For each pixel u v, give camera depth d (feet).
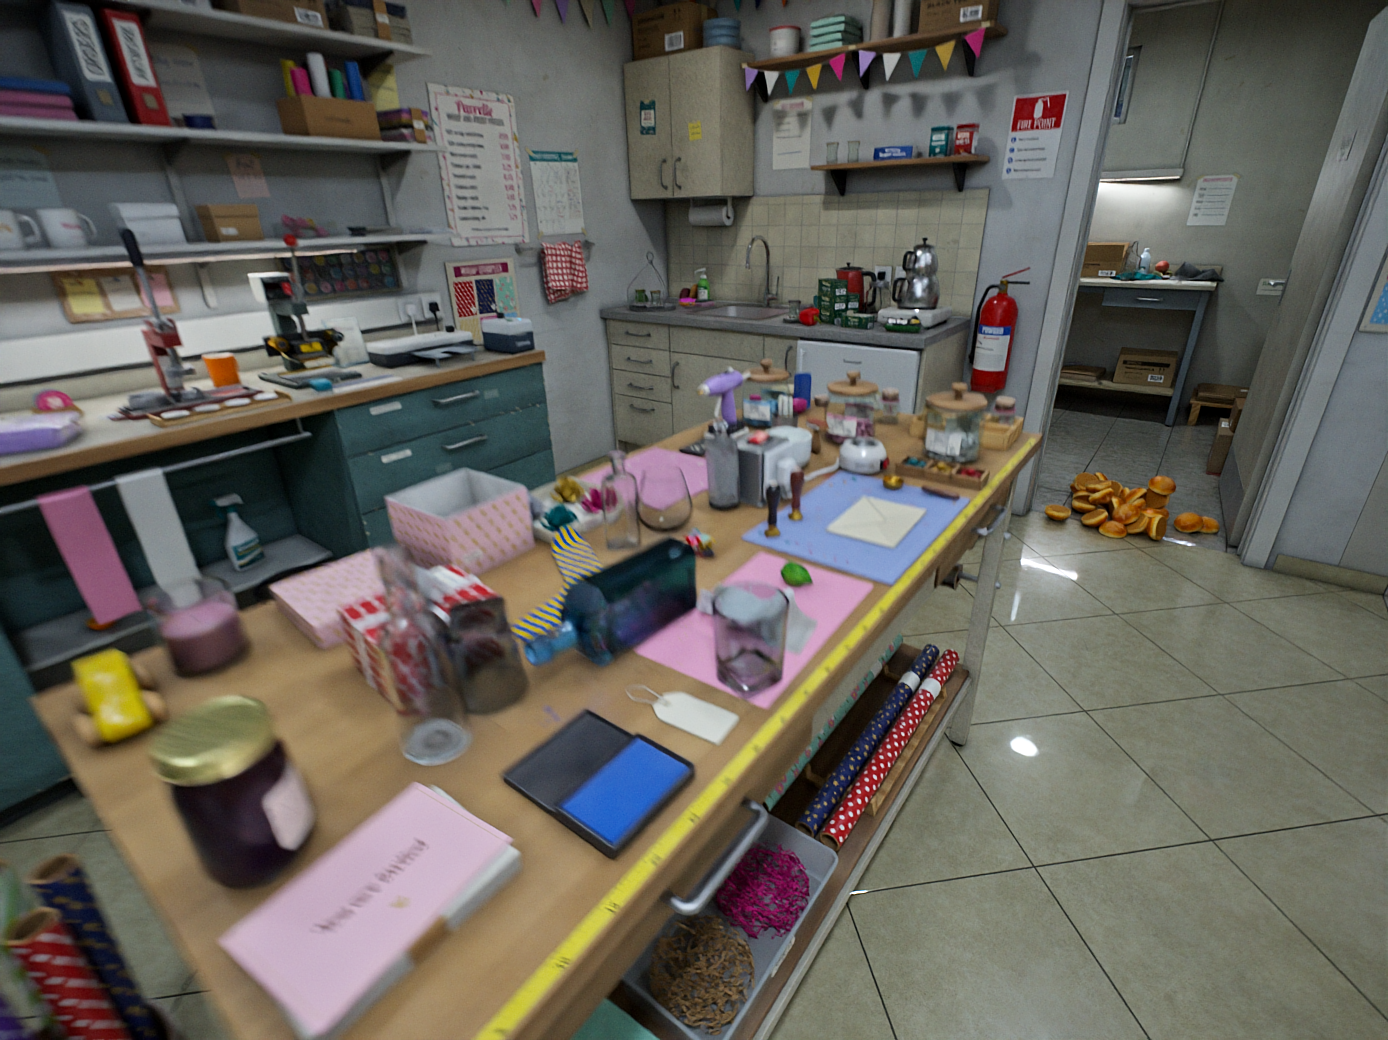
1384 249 7.177
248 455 7.718
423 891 1.601
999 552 5.185
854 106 9.944
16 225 5.625
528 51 9.561
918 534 3.424
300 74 6.907
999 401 4.762
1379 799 5.428
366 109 7.396
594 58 10.492
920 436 4.908
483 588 2.531
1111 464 12.493
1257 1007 4.052
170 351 6.006
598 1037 3.039
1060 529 10.050
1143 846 5.080
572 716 2.255
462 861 1.673
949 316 9.644
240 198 7.246
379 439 7.019
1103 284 14.214
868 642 2.693
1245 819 5.281
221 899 1.672
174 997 4.240
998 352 9.428
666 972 3.364
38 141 5.959
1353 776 5.649
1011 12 8.436
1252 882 4.799
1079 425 14.726
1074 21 8.099
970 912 4.636
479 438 7.858
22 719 5.229
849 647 2.573
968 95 9.024
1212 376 15.249
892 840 5.177
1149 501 10.297
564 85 10.171
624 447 13.136
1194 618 7.834
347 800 1.949
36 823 5.503
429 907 1.563
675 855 1.777
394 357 7.572
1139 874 4.869
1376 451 7.800
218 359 6.752
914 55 8.696
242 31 6.575
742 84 10.490
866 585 2.993
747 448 3.754
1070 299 9.284
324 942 1.493
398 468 7.269
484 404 7.960
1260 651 7.236
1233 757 5.870
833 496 3.900
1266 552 8.745
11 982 4.347
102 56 5.601
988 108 8.937
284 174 7.523
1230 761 5.829
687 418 11.646
